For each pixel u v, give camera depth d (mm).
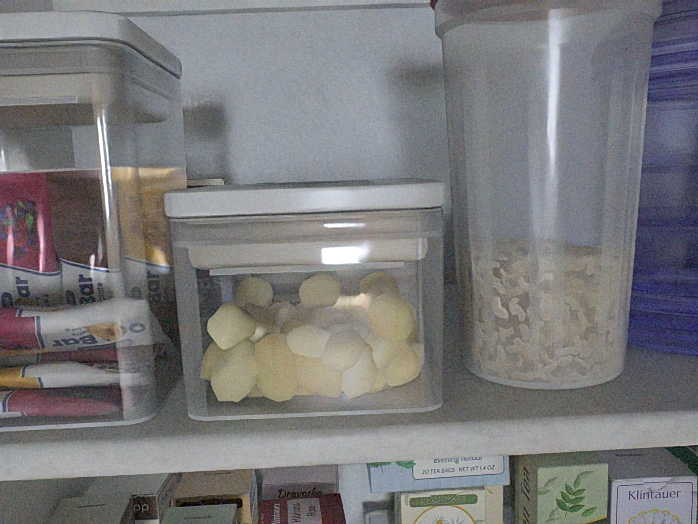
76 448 311
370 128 674
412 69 667
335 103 669
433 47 664
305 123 671
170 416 342
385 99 670
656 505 542
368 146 677
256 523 648
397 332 341
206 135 670
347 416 332
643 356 414
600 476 538
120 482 623
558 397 347
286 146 674
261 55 659
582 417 320
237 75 661
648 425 319
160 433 319
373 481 533
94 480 681
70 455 311
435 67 667
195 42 655
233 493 599
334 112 671
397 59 665
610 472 552
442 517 537
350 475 733
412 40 662
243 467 316
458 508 537
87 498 550
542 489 537
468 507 537
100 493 603
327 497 562
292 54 660
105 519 515
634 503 542
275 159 676
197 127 668
